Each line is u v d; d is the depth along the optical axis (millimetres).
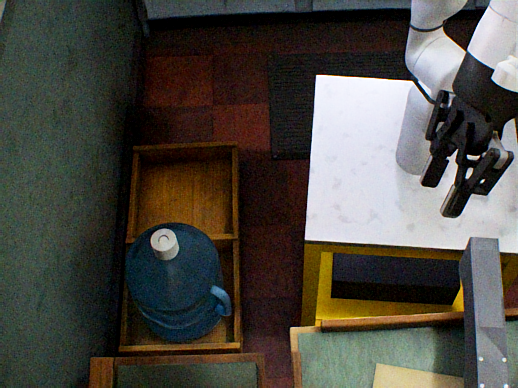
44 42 1345
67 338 1426
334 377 1074
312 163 1472
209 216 2047
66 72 1501
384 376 1068
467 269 1073
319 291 1794
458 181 720
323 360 1089
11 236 1137
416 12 1099
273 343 1880
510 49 644
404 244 1370
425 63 1202
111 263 1875
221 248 1968
